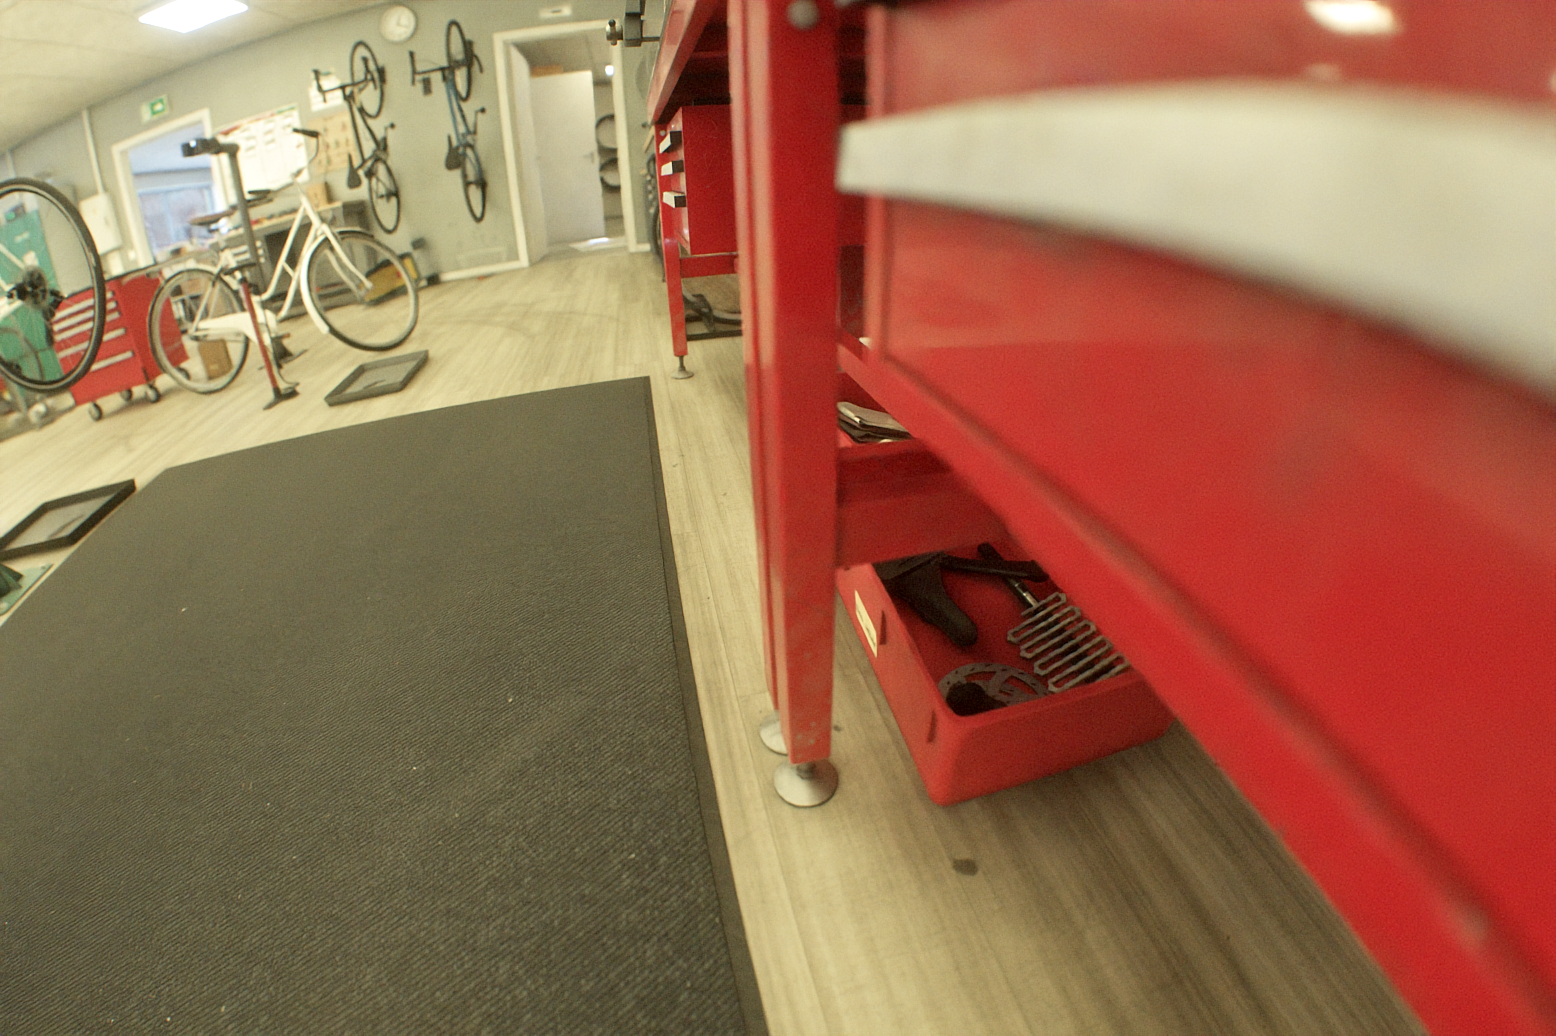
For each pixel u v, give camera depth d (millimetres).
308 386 2348
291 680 830
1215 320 114
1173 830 623
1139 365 140
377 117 3792
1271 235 73
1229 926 508
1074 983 489
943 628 926
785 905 588
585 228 6783
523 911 561
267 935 479
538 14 3914
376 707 798
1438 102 54
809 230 371
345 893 546
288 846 583
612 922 559
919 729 691
